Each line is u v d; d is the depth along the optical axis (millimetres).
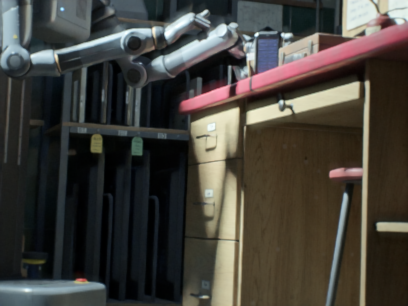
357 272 2809
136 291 4629
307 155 2795
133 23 4599
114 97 4651
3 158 2930
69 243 4632
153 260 4581
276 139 2770
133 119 4687
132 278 4621
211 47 3054
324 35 2359
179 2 4836
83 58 2746
